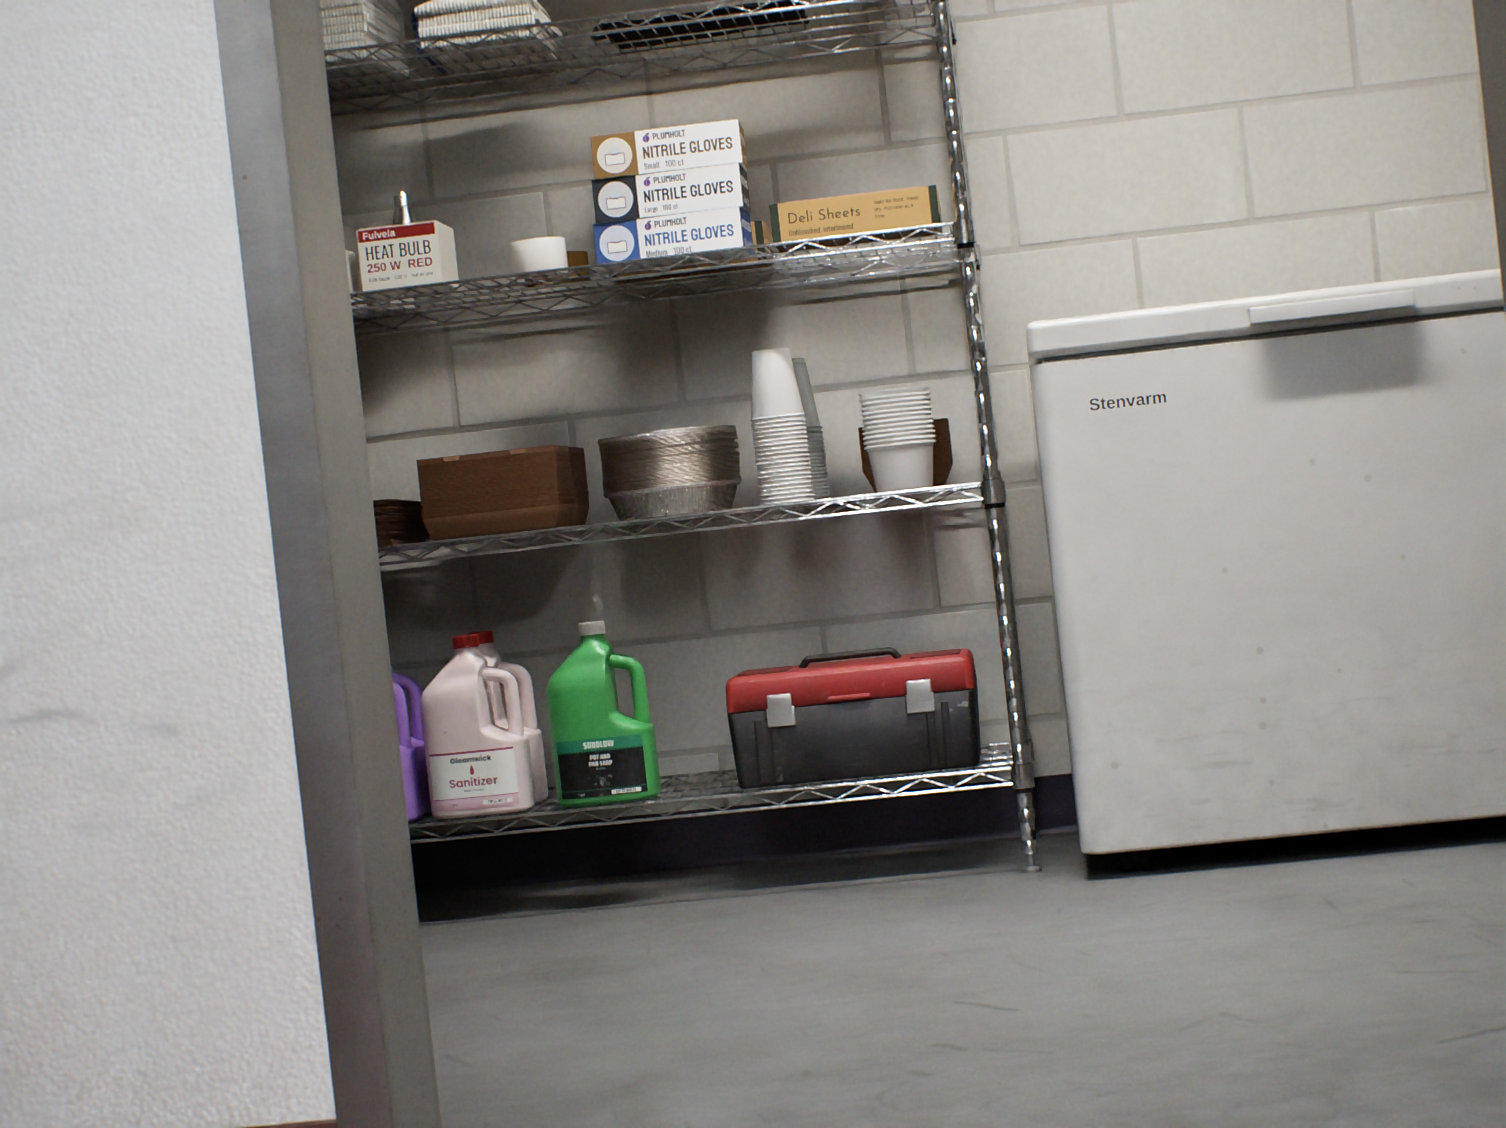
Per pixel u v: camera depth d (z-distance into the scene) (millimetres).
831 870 4563
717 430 4390
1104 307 4704
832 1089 2803
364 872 2149
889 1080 2817
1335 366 4041
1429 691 4040
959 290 4728
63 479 2167
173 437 2157
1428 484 4032
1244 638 4065
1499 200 2170
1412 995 2965
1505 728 4030
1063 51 4699
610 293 4790
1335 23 4651
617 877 4781
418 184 4819
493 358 4814
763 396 4352
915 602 4750
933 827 4756
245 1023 2164
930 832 4757
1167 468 4070
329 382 2196
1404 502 4036
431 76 4812
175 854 2166
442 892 4835
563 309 4771
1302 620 4056
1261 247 4674
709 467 4373
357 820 2148
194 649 2160
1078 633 4090
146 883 2169
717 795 4317
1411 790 4047
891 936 3779
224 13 2141
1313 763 4060
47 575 2170
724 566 4782
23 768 2177
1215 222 4681
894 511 4750
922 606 4749
